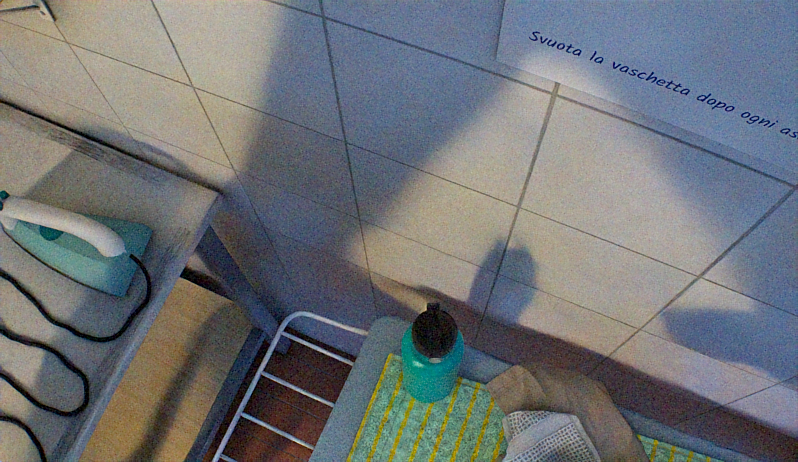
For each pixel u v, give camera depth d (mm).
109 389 911
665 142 495
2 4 765
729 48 383
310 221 994
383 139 679
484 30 473
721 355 799
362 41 545
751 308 661
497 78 516
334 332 1652
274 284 1464
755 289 625
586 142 539
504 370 937
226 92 731
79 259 913
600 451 879
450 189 715
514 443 866
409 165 706
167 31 662
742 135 444
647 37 406
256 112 745
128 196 1034
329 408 1776
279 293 1523
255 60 644
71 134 1085
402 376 931
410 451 889
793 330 662
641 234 629
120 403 1536
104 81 849
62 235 924
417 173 715
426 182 724
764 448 1065
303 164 819
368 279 1131
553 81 490
